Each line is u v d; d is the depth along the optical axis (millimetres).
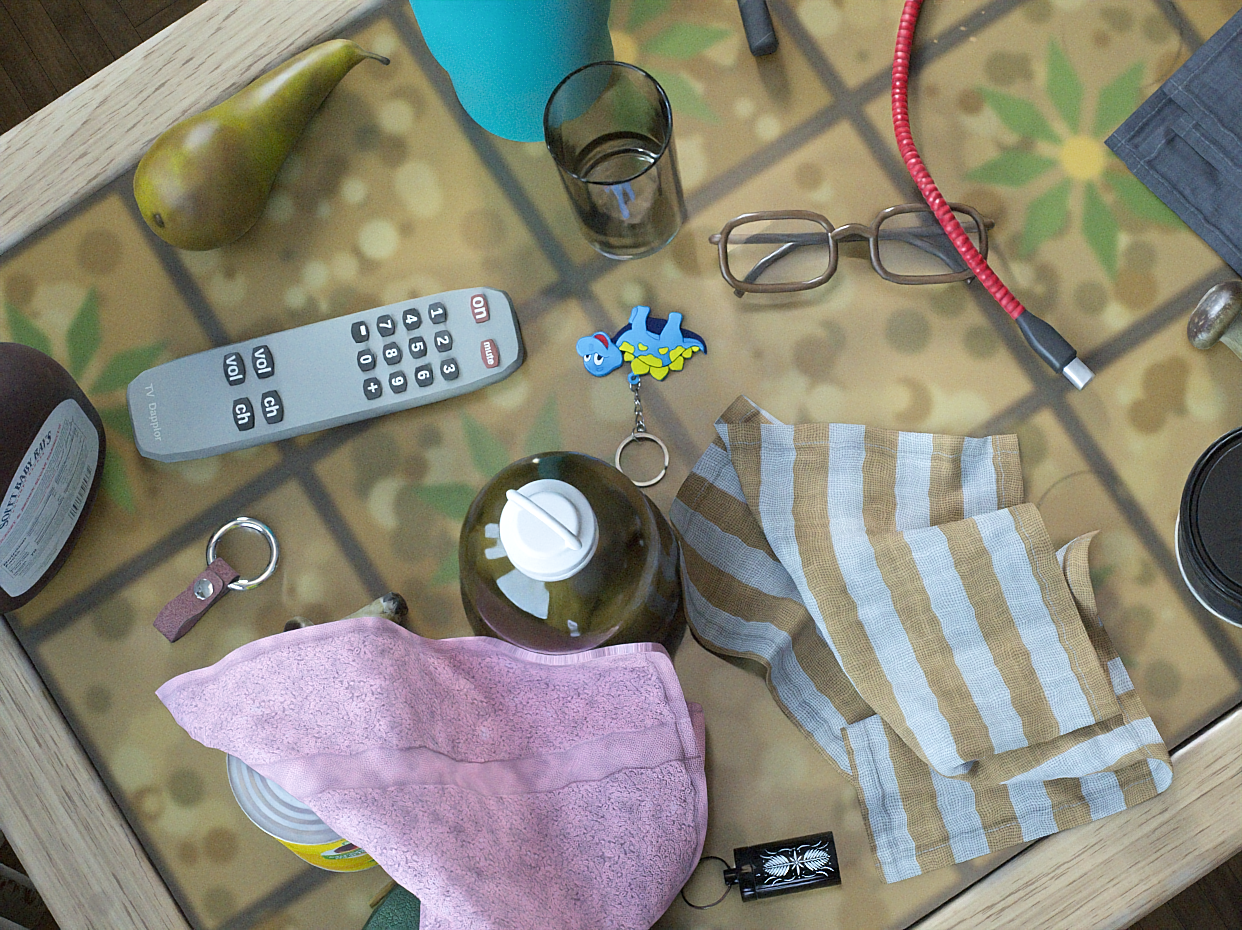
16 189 1741
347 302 1715
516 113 1679
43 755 1676
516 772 1598
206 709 1578
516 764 1599
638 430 1684
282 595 1685
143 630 1687
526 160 1724
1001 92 1713
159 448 1688
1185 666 1644
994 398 1680
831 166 1712
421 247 1719
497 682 1615
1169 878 1622
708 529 1673
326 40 1749
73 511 1661
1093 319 1685
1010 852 1631
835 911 1631
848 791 1643
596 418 1693
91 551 1698
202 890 1656
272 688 1562
